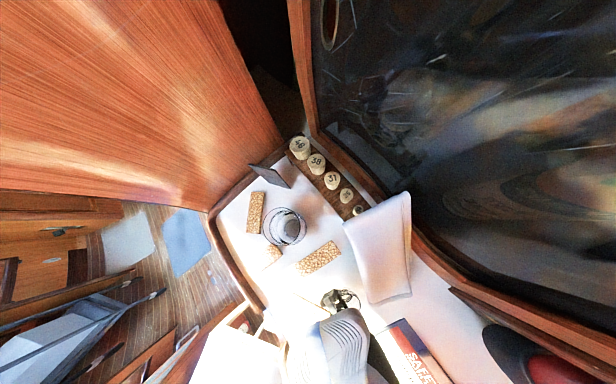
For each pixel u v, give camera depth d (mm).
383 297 240
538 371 208
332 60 221
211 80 173
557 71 264
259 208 377
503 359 220
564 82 265
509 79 279
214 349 440
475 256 242
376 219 199
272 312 322
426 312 262
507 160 270
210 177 312
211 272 1343
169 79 159
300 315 308
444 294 263
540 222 245
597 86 260
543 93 274
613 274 218
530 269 234
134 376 1093
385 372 113
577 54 255
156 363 1150
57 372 1163
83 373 1250
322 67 219
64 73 144
